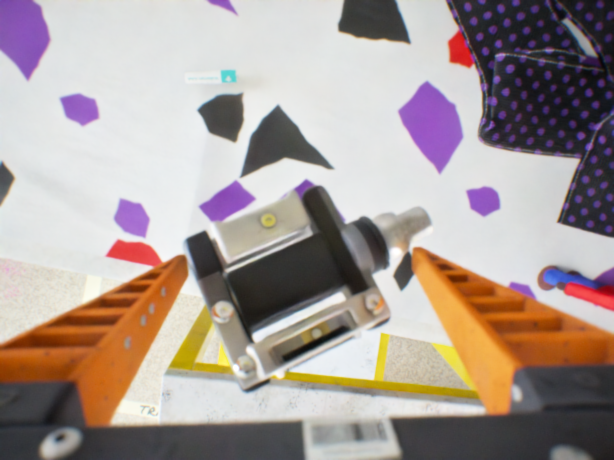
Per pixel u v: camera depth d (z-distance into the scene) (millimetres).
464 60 375
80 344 122
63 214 373
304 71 370
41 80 360
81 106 364
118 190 373
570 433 72
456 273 156
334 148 378
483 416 77
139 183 373
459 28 371
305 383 438
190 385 419
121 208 375
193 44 362
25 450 72
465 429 74
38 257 377
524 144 382
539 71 363
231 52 363
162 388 418
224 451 71
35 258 377
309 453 70
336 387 438
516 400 96
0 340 1126
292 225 176
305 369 840
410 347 1185
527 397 92
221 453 70
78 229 375
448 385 1204
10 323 1122
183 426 76
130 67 362
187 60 364
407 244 185
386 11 367
